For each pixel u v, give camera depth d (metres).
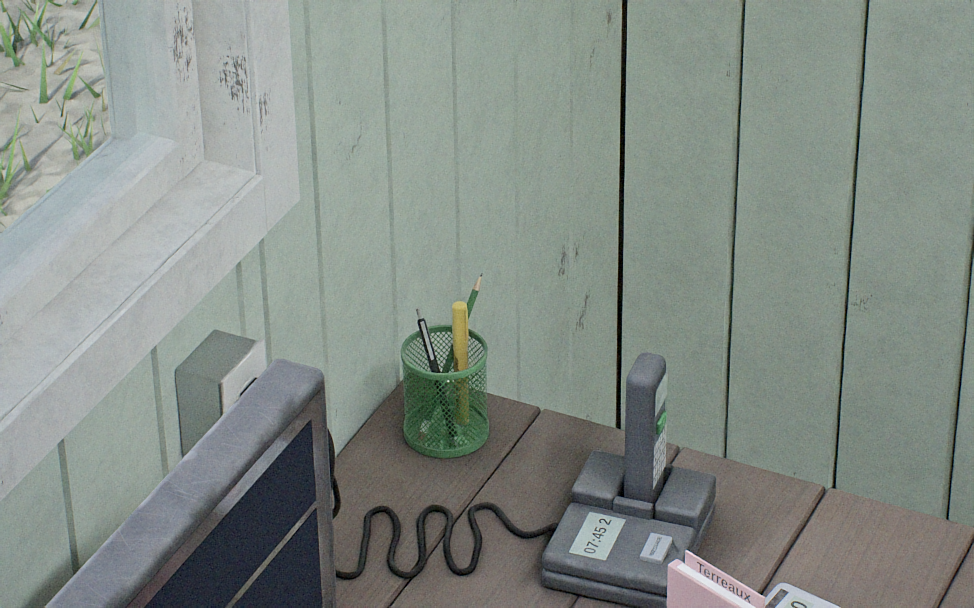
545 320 3.179
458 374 2.630
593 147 3.189
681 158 3.243
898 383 3.273
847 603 2.504
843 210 3.182
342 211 2.622
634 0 3.159
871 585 2.523
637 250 3.340
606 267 3.324
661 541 2.509
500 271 3.019
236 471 1.990
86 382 2.243
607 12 3.128
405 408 2.686
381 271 2.735
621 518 2.544
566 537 2.523
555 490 2.640
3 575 2.213
